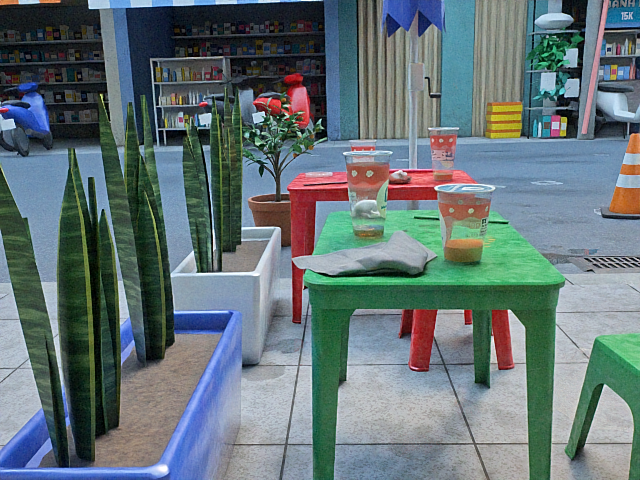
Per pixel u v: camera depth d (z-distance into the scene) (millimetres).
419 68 2929
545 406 957
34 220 3995
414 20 2893
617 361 1103
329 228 1324
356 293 940
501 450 1279
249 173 6186
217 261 1845
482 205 980
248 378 1642
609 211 3623
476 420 1399
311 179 2125
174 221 3824
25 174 6691
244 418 1438
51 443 870
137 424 978
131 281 1166
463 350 1781
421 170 2208
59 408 827
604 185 4749
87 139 12968
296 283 2006
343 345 1586
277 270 2151
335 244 1179
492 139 9699
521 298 919
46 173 6729
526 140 9306
